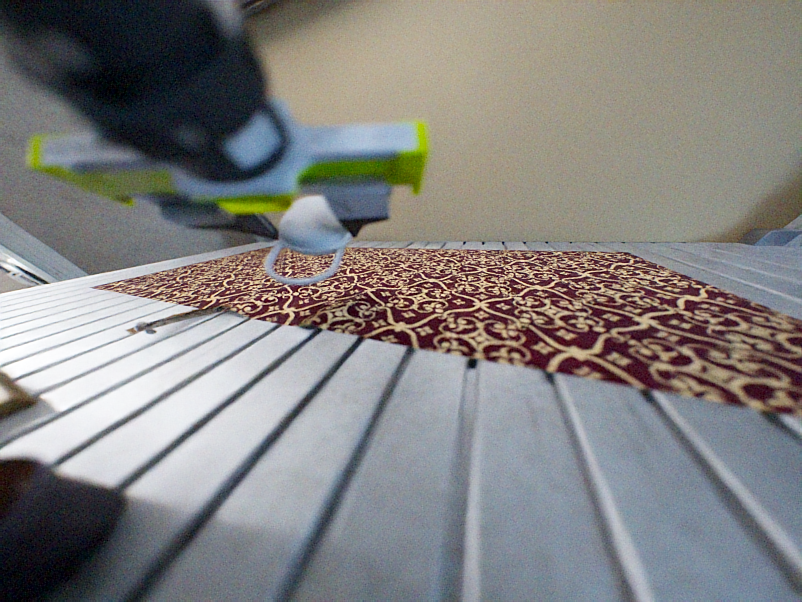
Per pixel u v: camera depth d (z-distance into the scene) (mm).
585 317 199
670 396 120
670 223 421
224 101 59
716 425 104
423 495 86
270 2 378
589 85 335
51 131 641
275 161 87
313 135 91
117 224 792
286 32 402
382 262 427
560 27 307
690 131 335
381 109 438
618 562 72
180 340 205
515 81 356
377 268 389
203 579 70
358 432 112
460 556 77
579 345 163
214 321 237
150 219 869
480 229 548
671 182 381
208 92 56
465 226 554
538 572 67
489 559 70
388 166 101
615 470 90
